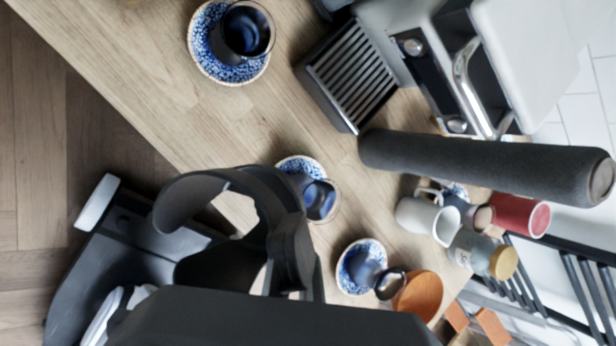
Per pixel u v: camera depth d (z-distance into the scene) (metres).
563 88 0.305
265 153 0.502
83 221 1.040
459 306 1.972
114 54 0.396
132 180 1.252
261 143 0.497
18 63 1.053
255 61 0.461
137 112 0.417
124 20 0.395
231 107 0.469
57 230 1.169
